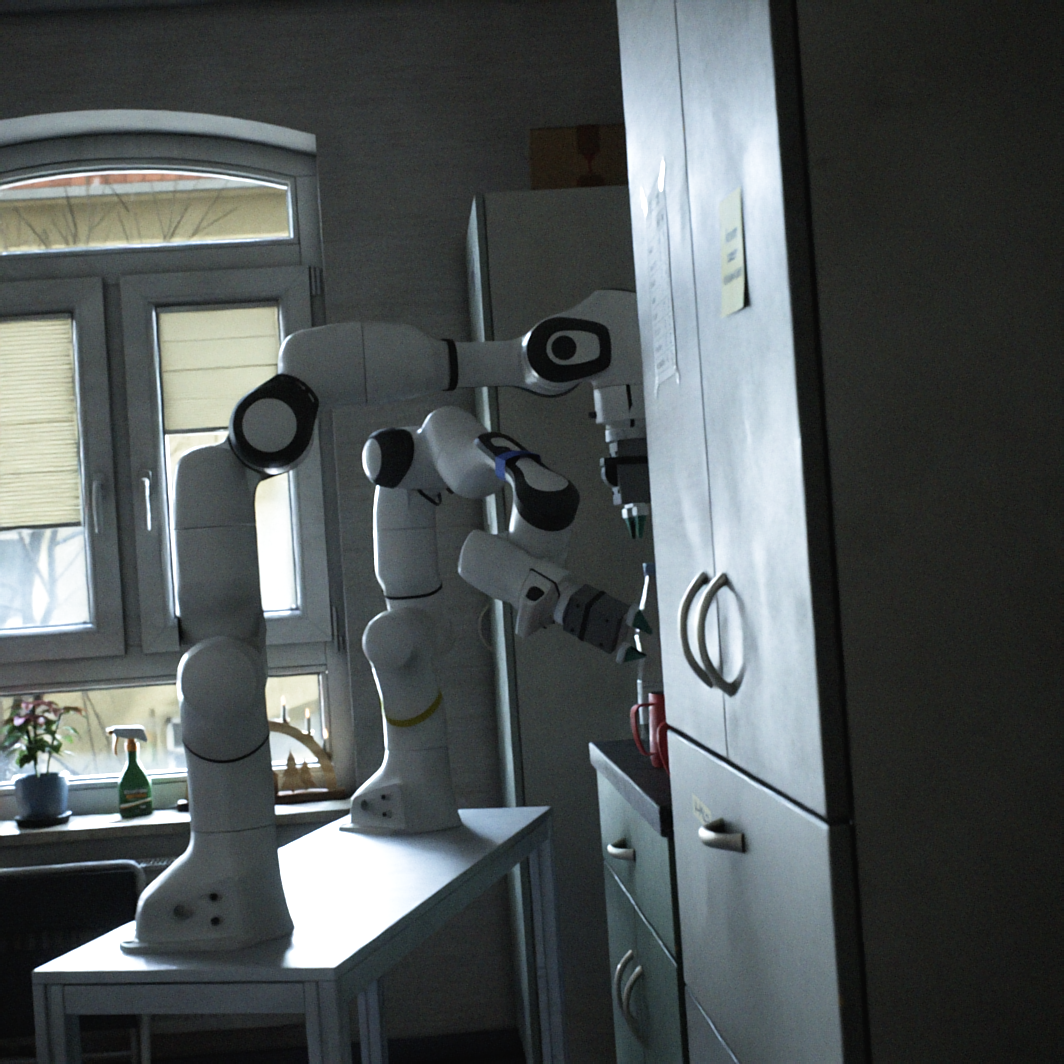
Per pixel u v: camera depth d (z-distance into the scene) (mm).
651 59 1887
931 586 1318
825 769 1311
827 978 1340
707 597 1650
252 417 2211
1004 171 1330
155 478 4528
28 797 4320
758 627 1516
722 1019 1837
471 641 4368
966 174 1327
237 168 4591
